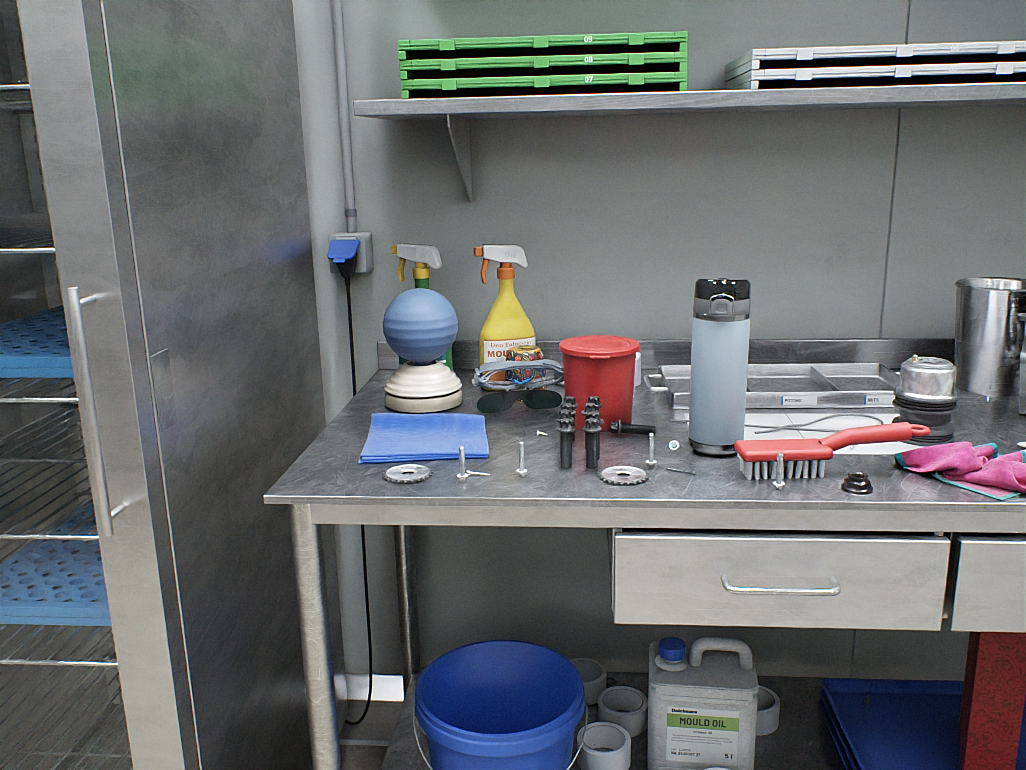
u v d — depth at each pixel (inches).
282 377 62.90
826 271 70.23
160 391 44.68
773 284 70.82
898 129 67.24
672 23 66.47
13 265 66.83
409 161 70.58
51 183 39.97
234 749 54.32
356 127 70.23
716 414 50.27
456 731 56.14
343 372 75.54
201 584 49.64
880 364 66.70
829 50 54.87
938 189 68.01
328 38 68.67
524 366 58.95
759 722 68.62
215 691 51.53
